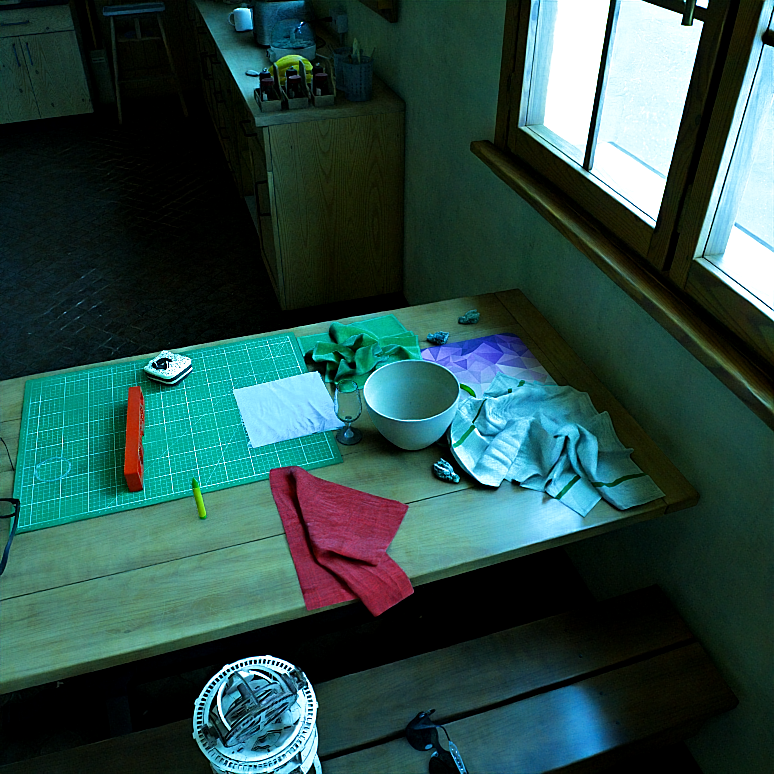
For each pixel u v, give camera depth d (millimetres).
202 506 1220
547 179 1672
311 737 1032
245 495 1283
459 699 1287
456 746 1219
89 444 1380
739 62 1015
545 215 1568
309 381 1530
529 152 1680
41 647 1041
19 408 1467
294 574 1150
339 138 2556
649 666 1334
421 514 1249
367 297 3202
